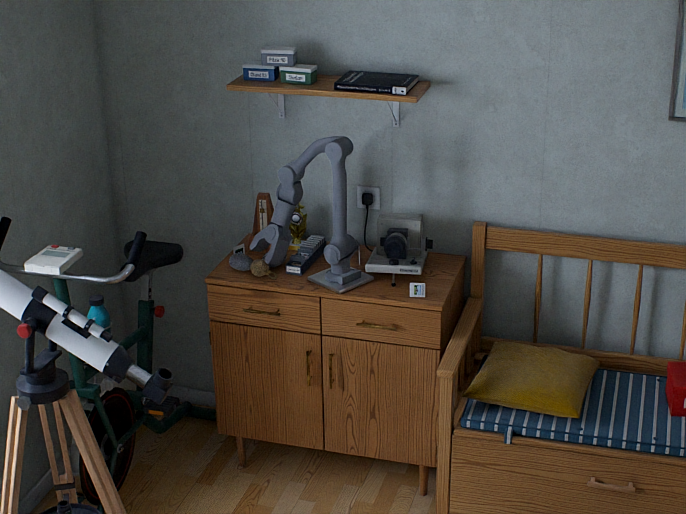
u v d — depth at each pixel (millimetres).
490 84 3595
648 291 3723
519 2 3461
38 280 3721
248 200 4025
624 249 3625
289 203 3634
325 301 3596
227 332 3756
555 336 3890
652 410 3474
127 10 3859
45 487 3872
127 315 4392
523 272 3828
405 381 3631
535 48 3505
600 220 3672
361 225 3934
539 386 3441
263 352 3747
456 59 3594
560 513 3478
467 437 3463
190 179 4059
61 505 2867
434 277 3680
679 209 3578
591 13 3409
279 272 3730
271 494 3887
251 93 3851
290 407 3807
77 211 3935
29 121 3561
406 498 3857
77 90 3842
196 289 4246
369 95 3507
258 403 3839
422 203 3833
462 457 3498
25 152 3558
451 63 3604
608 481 3381
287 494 3886
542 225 3739
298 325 3663
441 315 3500
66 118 3790
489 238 3748
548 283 3817
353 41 3670
